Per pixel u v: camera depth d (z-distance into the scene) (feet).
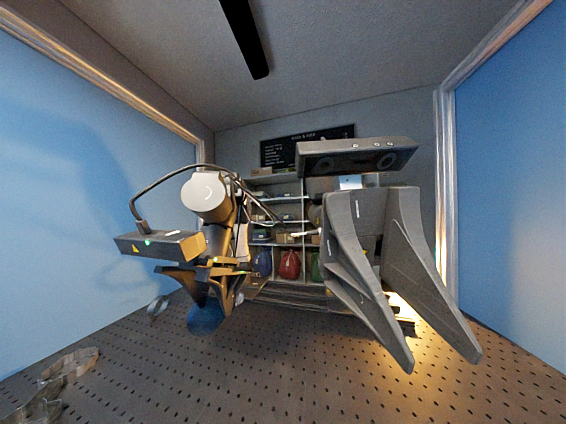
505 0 3.555
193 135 2.357
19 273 0.965
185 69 5.150
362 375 0.917
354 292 0.363
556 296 0.900
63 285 1.151
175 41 4.303
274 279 6.667
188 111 7.115
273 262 6.575
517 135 1.059
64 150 1.164
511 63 1.069
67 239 1.178
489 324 1.274
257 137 8.185
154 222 1.860
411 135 6.225
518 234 1.074
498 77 1.153
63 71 1.149
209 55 4.738
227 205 0.642
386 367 0.962
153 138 1.857
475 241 1.378
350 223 0.356
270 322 1.417
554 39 0.861
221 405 0.778
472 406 0.744
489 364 0.955
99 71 1.287
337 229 0.352
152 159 1.845
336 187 0.510
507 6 3.664
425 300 0.310
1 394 0.810
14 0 2.715
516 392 0.794
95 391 0.840
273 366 0.988
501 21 1.026
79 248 1.241
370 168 0.458
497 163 1.188
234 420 0.717
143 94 5.162
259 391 0.842
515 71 1.050
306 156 0.402
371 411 0.742
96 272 1.341
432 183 6.062
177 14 3.714
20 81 0.963
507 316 1.148
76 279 1.220
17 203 0.962
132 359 1.047
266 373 0.943
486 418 0.696
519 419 0.685
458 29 4.178
